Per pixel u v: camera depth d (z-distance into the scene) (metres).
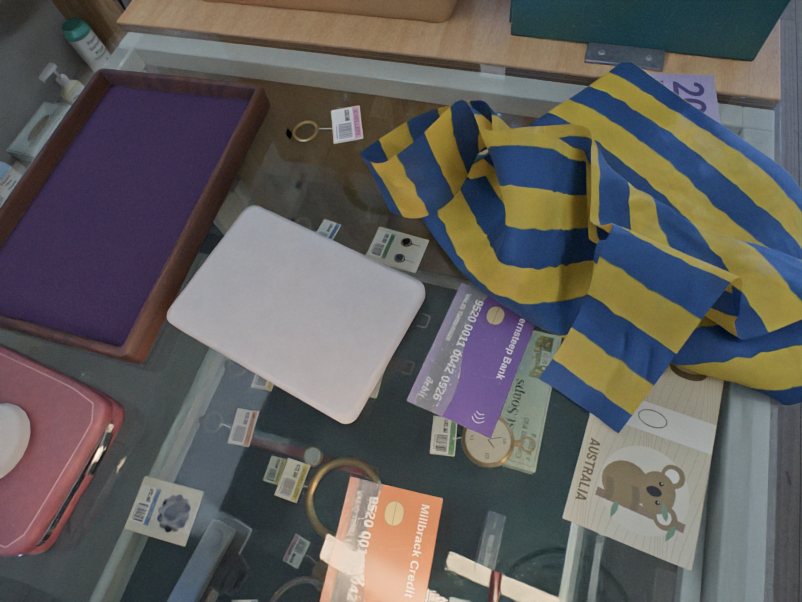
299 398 0.292
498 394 0.288
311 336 0.301
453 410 0.288
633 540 0.249
